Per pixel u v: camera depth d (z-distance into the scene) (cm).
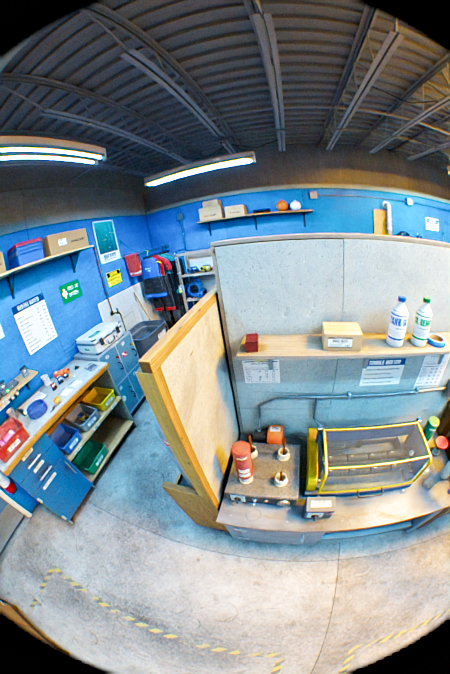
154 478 173.4
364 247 76.1
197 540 118.0
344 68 57.7
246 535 102.2
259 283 94.9
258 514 90.0
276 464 106.6
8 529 76.0
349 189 249.2
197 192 319.0
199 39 41.8
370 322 89.7
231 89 108.0
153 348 59.8
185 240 346.9
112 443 201.3
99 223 240.2
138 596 67.4
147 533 121.9
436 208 210.7
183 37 36.7
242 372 119.2
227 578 87.5
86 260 228.4
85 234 193.7
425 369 90.9
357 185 243.2
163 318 408.6
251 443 110.8
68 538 101.5
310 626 38.8
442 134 92.6
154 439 218.4
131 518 133.6
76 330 219.6
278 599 66.7
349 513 78.0
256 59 64.8
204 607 64.6
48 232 168.4
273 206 291.7
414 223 238.4
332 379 108.2
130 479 171.5
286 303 96.1
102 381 212.0
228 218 299.6
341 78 72.0
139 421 245.0
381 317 87.1
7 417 124.2
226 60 66.9
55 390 160.7
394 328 75.6
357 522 71.8
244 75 88.4
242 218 310.9
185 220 330.6
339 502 85.7
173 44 43.2
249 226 314.5
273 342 97.8
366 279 81.9
